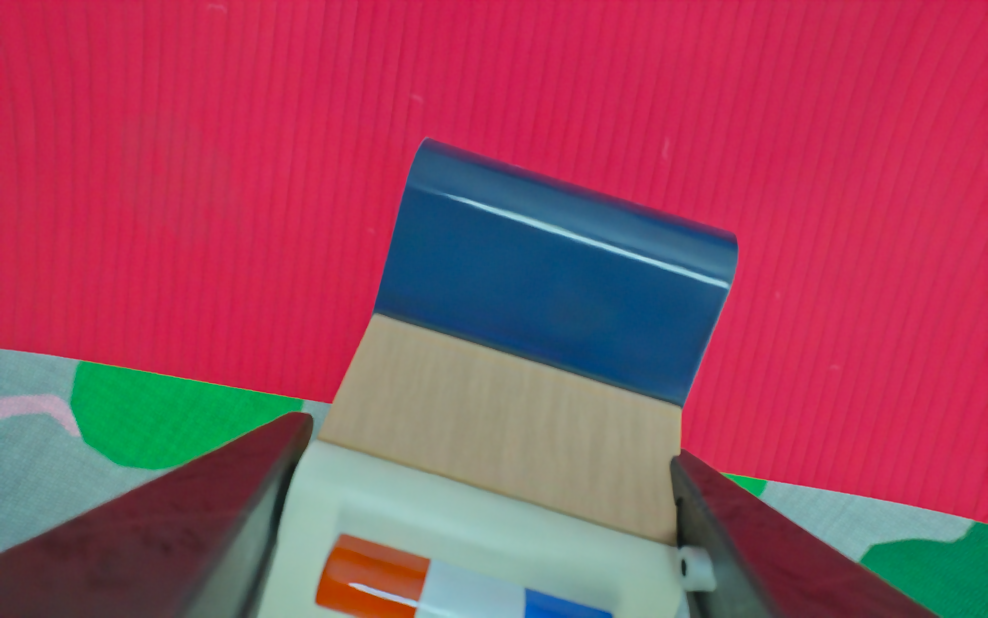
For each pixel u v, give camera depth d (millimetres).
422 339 101
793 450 141
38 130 135
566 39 129
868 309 136
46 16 131
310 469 82
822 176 131
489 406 96
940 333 136
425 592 76
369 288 138
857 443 141
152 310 140
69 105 134
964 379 138
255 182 135
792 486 147
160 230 137
